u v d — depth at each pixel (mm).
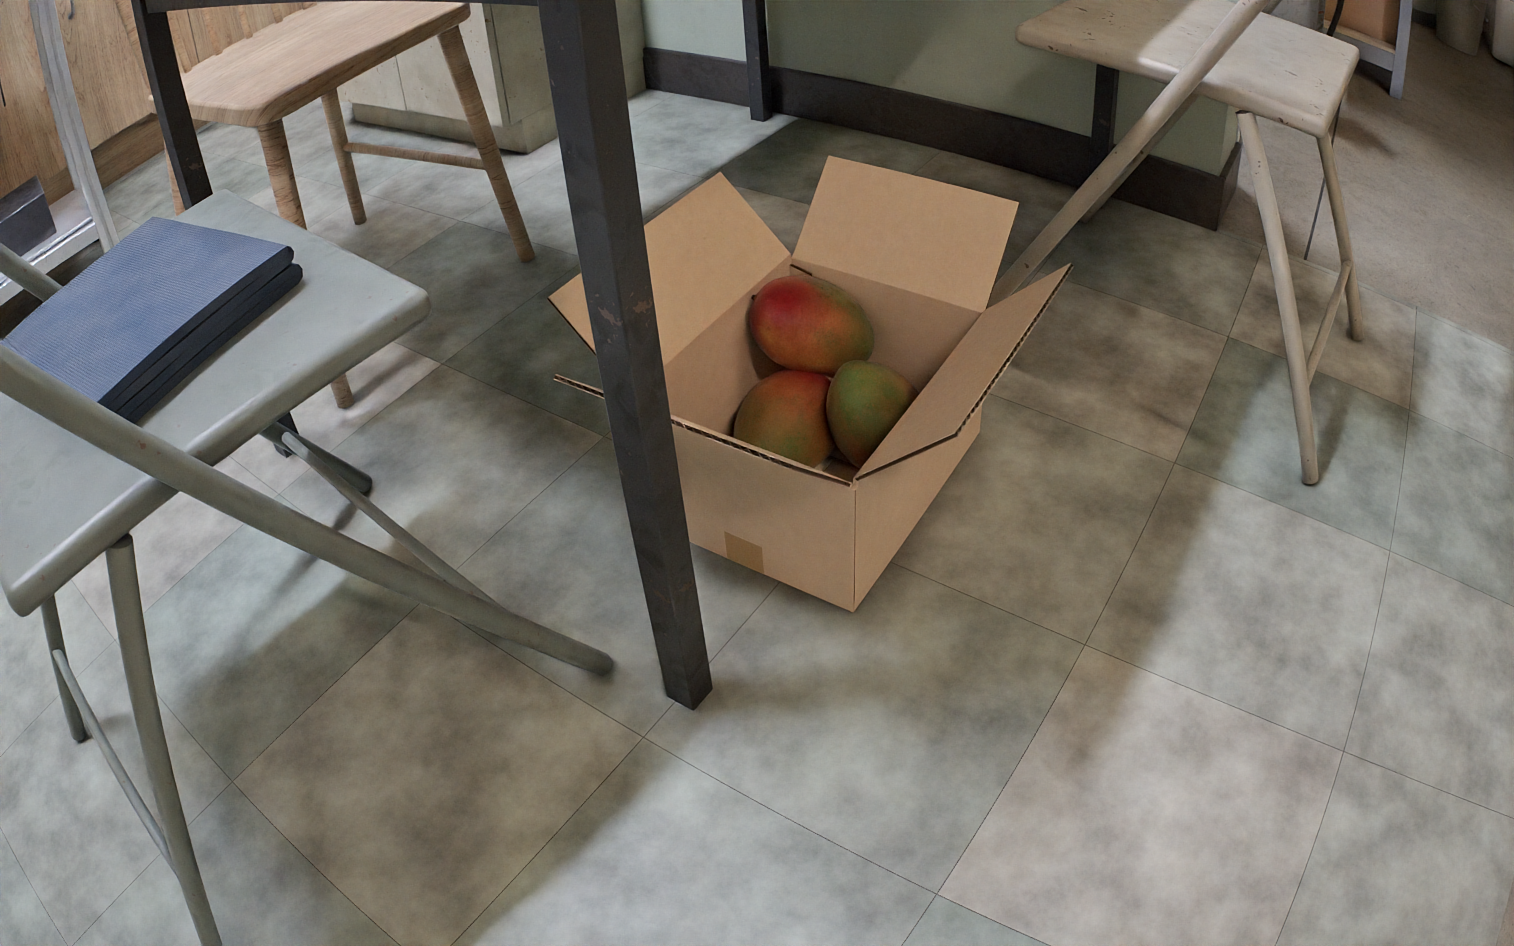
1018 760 860
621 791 866
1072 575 1017
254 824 833
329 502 1173
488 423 1265
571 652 901
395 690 958
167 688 957
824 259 1168
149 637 1014
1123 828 792
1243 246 1494
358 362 634
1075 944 715
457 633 1012
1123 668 922
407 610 1038
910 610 1001
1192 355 1282
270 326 642
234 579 1081
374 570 675
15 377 403
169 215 1916
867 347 1140
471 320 1447
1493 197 1689
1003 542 1059
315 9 1380
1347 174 1719
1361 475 1085
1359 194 1653
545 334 1403
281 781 872
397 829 836
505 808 854
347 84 2006
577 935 758
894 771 864
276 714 935
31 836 786
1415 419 1154
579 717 929
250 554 1112
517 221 1509
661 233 1086
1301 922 685
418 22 1193
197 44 2145
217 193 841
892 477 970
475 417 1276
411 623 1024
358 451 1242
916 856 798
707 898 782
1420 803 742
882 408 1041
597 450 1212
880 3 1666
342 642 1007
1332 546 1006
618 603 1033
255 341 630
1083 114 1572
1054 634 962
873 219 1146
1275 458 1121
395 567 694
